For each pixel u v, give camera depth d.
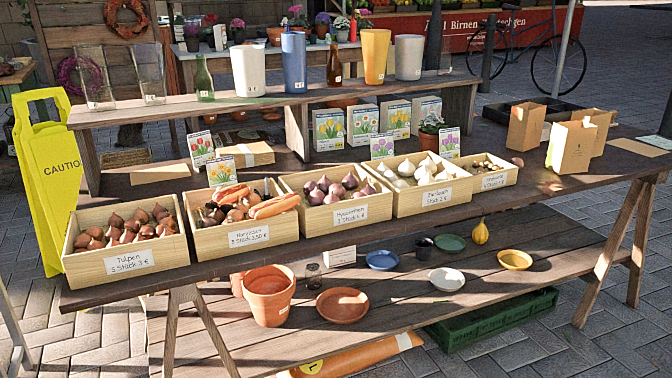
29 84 3.277
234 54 1.534
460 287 1.793
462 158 1.562
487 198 1.418
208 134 1.633
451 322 2.016
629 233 2.701
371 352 1.760
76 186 2.032
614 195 3.156
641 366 1.798
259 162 1.672
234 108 1.505
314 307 1.713
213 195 1.179
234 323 1.639
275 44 3.627
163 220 1.158
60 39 3.250
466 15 7.974
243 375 1.427
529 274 1.887
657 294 2.195
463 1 7.912
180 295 1.113
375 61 1.708
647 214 1.842
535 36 8.732
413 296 1.768
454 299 1.748
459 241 2.109
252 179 1.563
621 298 2.170
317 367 1.678
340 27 3.712
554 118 2.062
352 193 1.372
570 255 2.009
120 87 3.517
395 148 1.823
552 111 2.141
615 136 1.930
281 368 1.458
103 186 1.523
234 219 1.155
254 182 1.341
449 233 2.186
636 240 1.939
